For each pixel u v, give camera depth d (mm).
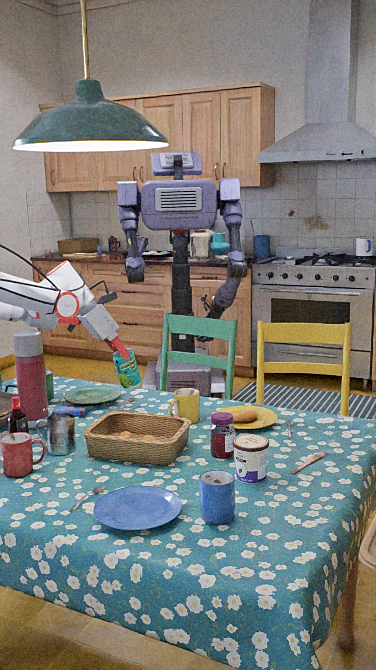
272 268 4609
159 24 5211
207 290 4871
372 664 1971
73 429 1749
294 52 4781
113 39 5427
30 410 1916
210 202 4163
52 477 1610
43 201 5653
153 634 1236
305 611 1095
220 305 4430
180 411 1928
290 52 4795
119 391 2218
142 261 4504
